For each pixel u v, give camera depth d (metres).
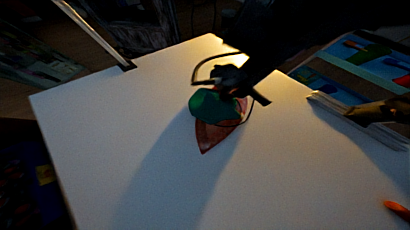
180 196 0.242
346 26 0.094
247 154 0.288
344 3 0.083
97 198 0.236
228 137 0.308
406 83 0.644
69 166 0.263
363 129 0.324
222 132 0.303
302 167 0.278
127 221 0.221
